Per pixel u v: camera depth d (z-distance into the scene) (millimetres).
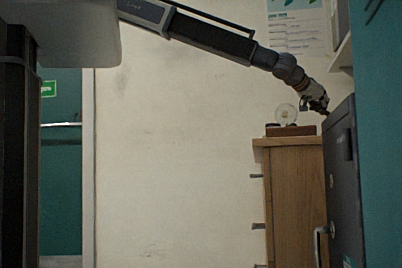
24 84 1201
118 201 2351
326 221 1294
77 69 2665
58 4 1055
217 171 2303
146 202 2332
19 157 1171
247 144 2298
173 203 2314
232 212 2272
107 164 2378
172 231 2300
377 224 543
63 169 2611
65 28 1211
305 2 2336
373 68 531
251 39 1421
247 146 2297
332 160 1111
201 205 2295
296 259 1293
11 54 1202
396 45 443
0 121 1146
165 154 2345
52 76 2680
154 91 2388
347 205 945
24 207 1177
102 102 2417
